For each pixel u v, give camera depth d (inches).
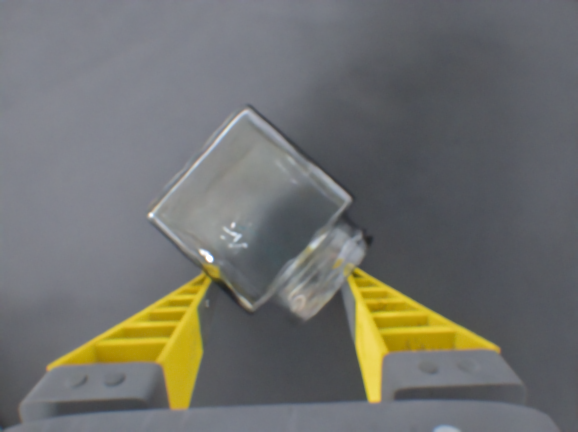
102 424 2.93
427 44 7.92
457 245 7.71
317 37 8.02
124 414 3.01
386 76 7.92
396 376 3.49
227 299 7.86
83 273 8.01
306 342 7.76
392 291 5.32
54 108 8.20
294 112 7.97
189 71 8.11
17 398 7.96
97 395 3.42
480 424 2.78
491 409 2.92
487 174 7.75
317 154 7.91
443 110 7.84
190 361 4.80
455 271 7.69
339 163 7.89
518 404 3.40
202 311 5.36
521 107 7.78
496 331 7.61
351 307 5.41
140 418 2.96
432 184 7.79
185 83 8.10
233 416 2.93
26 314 8.03
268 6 8.10
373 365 4.21
